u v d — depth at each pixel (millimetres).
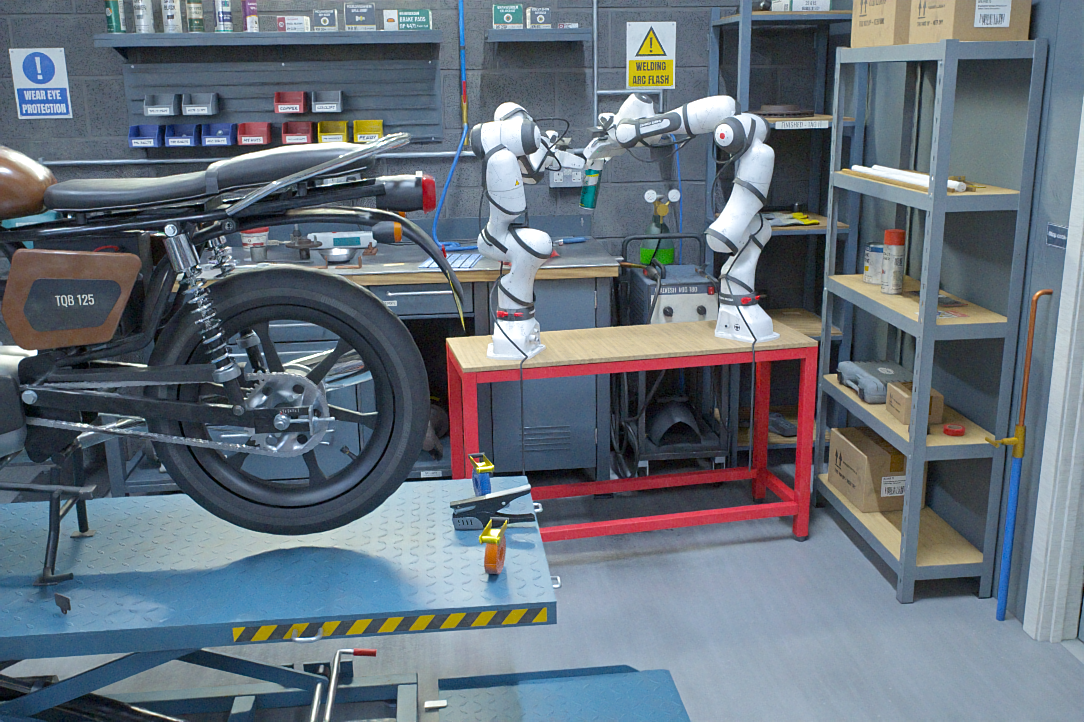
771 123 3928
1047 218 2857
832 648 2961
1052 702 2693
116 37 3838
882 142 3884
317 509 2295
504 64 4253
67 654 2002
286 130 4171
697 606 3207
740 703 2711
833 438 3773
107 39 3838
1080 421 2799
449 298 3778
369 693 2708
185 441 2179
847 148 4214
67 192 2016
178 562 2274
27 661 2963
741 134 3316
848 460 3654
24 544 2375
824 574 3397
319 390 2191
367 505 2303
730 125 3313
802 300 4643
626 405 4051
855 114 3956
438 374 4560
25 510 2564
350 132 4249
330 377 2421
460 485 2676
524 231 3288
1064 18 2742
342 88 4202
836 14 3849
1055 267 2829
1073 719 2622
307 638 2002
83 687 2198
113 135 4171
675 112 3476
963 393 3359
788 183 4501
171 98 4131
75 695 2201
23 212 2044
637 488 3836
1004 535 3148
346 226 4336
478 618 2071
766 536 3681
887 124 3834
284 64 4156
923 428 3057
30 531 2443
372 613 2045
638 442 4005
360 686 2702
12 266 2008
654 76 4323
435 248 2180
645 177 4431
